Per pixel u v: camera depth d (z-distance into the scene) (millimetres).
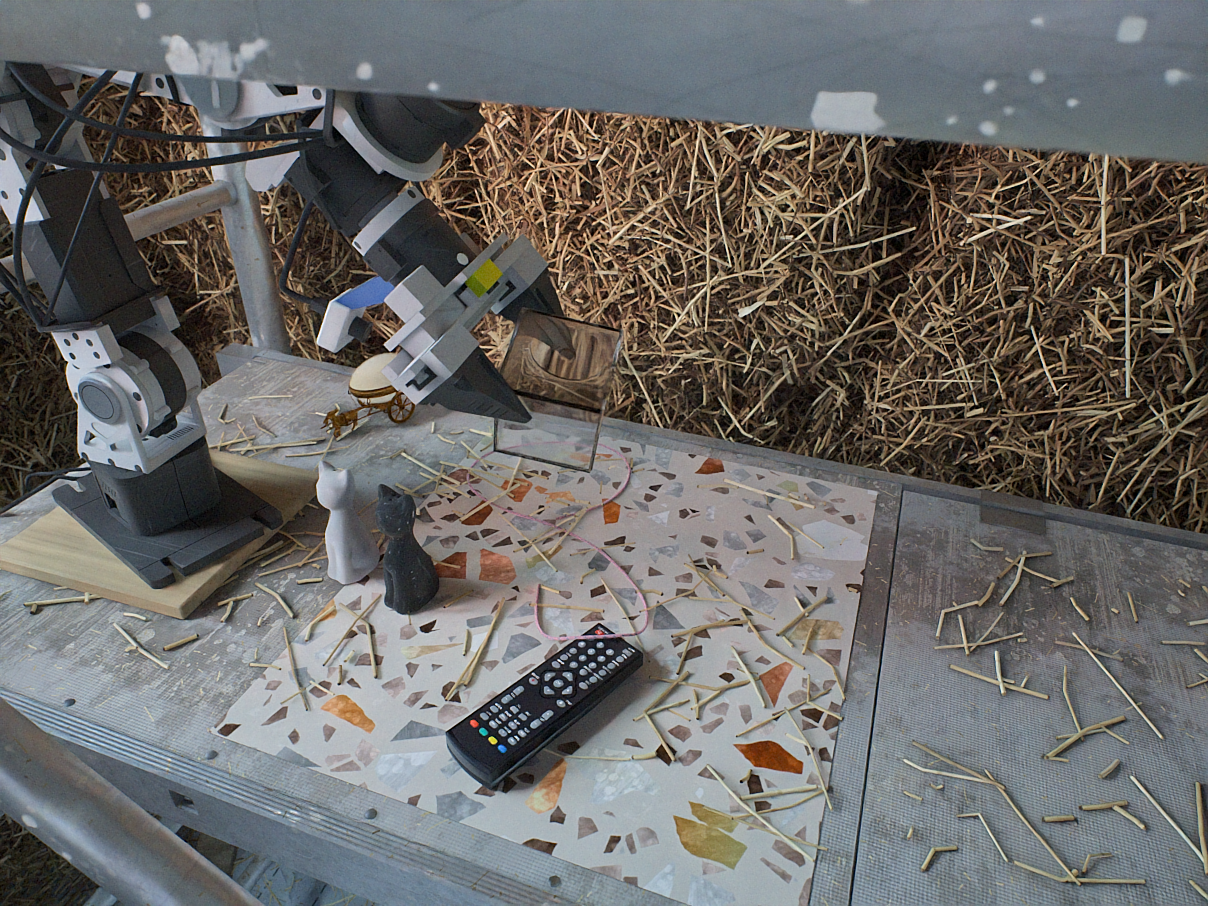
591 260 1053
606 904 521
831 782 596
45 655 688
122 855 433
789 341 1027
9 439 1335
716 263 1007
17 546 778
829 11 216
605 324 1099
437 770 600
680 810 575
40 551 773
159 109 1221
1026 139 216
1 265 753
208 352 1400
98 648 695
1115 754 618
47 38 306
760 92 232
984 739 628
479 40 252
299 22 269
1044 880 537
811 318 974
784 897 525
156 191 1246
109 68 304
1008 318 929
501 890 526
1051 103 210
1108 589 769
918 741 626
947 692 665
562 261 1048
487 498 876
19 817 428
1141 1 194
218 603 736
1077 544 823
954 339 957
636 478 909
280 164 556
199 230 1200
